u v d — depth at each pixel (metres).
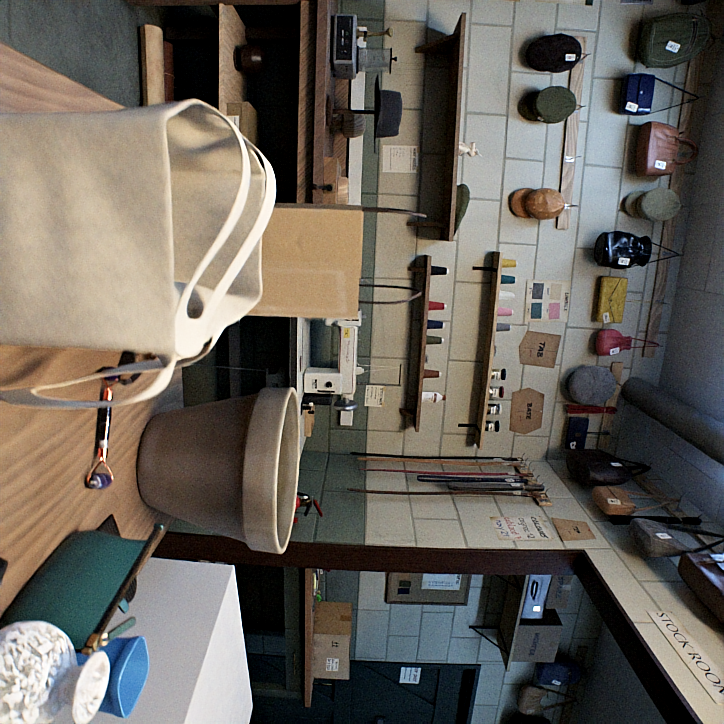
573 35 2.388
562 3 2.351
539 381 2.856
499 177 2.585
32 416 0.452
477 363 2.843
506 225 2.646
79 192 0.231
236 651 0.918
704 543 2.089
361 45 2.414
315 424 2.972
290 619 2.668
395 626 3.332
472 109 2.504
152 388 0.308
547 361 2.821
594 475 2.489
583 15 2.363
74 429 0.526
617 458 2.699
